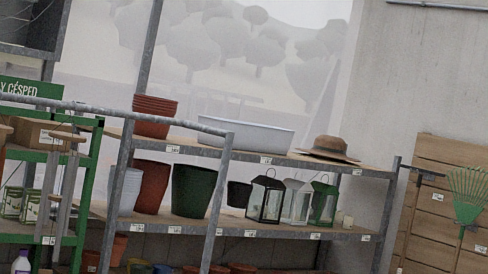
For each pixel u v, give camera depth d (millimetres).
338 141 4975
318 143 4992
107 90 4401
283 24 5131
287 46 5182
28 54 3882
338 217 5232
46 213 2273
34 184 4209
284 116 5263
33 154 3606
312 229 4796
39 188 4231
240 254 5076
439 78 5065
